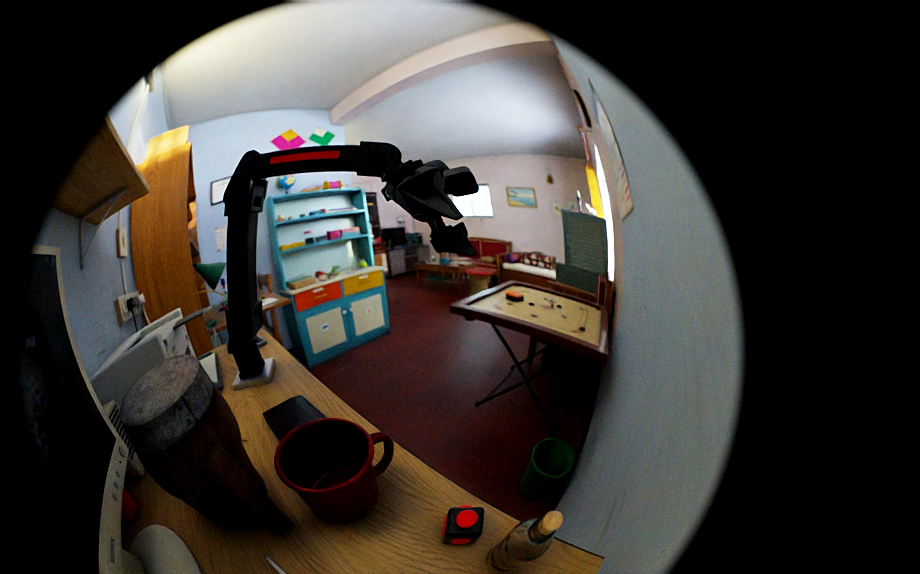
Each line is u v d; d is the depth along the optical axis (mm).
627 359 433
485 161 3075
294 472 210
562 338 703
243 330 400
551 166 2120
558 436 991
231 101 622
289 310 1869
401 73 687
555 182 2269
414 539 172
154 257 565
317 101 1147
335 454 251
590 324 805
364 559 156
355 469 259
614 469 231
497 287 1334
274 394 418
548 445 778
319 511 186
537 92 543
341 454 251
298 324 1823
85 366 160
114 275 332
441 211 228
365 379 1786
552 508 586
